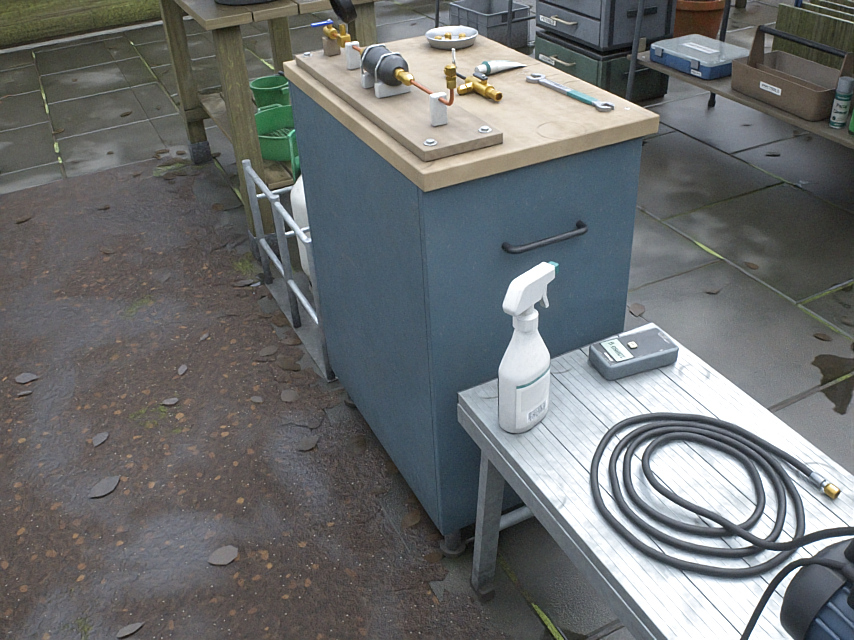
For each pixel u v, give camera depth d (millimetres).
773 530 1009
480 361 1365
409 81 1267
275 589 1590
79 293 2578
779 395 1989
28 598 1594
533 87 1398
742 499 1067
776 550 963
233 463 1895
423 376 1379
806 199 2855
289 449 1925
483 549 1447
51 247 2855
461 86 1376
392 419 1635
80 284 2626
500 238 1254
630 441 1172
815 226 2689
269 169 2665
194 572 1634
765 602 770
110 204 3127
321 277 1832
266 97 3023
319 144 1543
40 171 3450
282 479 1843
